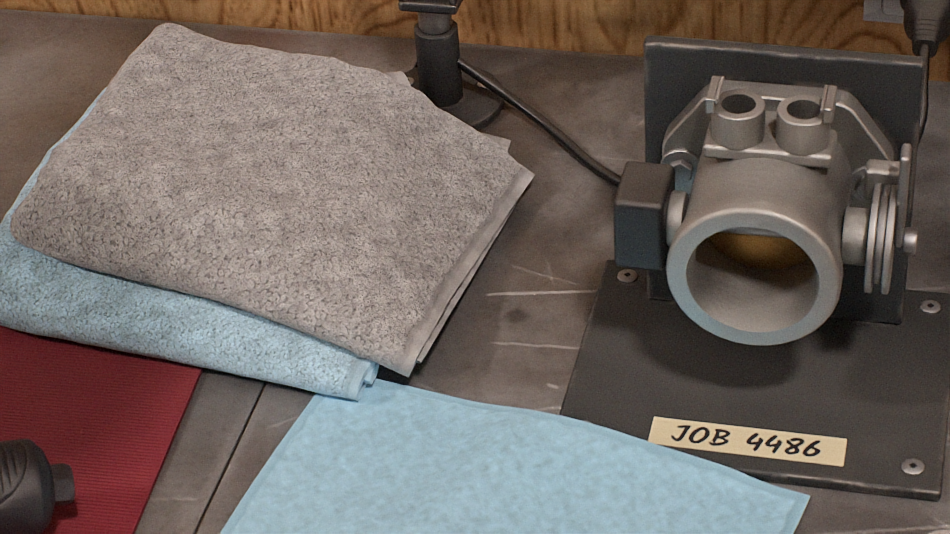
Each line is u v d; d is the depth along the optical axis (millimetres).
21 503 824
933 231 997
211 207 931
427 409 917
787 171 830
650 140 901
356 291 917
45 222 938
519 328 959
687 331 941
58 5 1220
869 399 897
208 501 882
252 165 963
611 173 1042
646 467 874
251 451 905
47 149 1101
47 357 959
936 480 855
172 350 936
